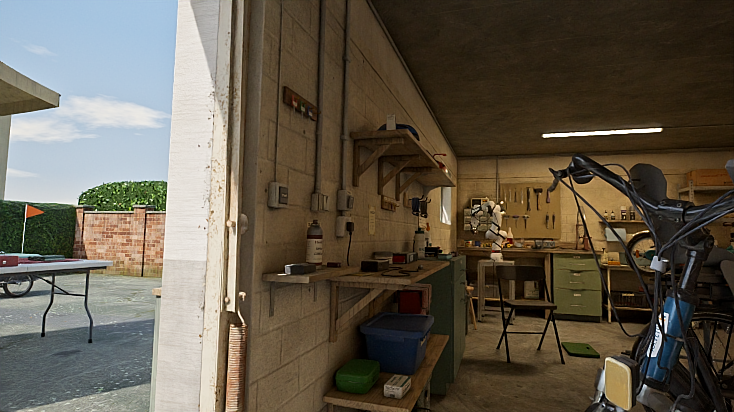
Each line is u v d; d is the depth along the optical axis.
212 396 1.040
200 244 1.092
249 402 1.107
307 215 1.442
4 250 8.416
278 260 1.253
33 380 2.779
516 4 2.154
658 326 0.707
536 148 5.595
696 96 3.464
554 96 3.535
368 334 1.851
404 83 2.896
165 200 9.743
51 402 2.434
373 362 1.739
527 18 2.289
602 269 5.612
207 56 1.132
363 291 2.025
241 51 1.065
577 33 2.445
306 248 1.434
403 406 1.475
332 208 1.655
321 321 1.551
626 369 0.684
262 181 1.170
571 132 4.677
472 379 2.973
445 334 2.689
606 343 4.085
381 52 2.340
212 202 1.085
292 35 1.341
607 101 3.635
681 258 2.033
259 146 1.158
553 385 2.886
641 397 0.749
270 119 1.212
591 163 0.810
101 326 4.364
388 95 2.483
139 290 7.024
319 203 1.454
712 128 4.430
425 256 3.036
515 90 3.411
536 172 5.965
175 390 1.080
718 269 2.135
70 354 3.370
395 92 2.648
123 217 9.439
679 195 5.404
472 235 6.170
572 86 3.295
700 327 4.941
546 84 3.264
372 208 2.165
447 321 2.692
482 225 5.986
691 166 5.391
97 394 2.566
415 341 1.796
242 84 1.047
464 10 2.222
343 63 1.775
